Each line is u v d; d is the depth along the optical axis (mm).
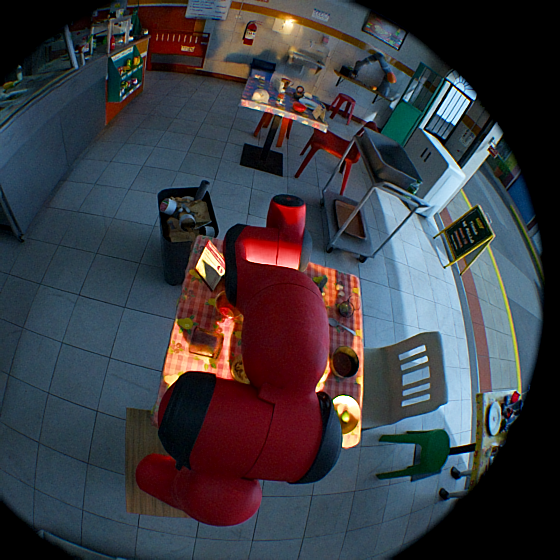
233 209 2216
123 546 961
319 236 2278
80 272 1706
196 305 953
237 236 560
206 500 254
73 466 1149
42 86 1302
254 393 288
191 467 268
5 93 1253
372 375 1314
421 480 1419
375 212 2659
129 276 1771
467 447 1162
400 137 3720
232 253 494
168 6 2404
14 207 1494
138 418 824
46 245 1737
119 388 1440
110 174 2165
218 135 2713
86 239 1828
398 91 3116
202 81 3482
